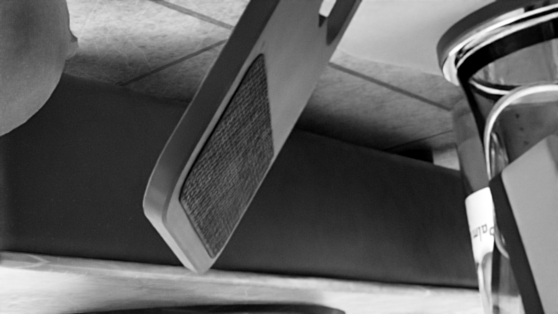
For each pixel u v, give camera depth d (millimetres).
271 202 382
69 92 329
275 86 157
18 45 238
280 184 389
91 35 343
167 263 338
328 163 415
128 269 320
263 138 168
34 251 303
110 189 328
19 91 244
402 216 443
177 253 167
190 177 132
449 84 410
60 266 303
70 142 323
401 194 447
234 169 159
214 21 335
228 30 344
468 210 416
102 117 335
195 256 168
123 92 347
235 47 130
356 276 407
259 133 162
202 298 385
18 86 243
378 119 455
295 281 375
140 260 330
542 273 69
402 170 454
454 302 469
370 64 383
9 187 303
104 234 321
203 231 161
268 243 373
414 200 454
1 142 307
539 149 78
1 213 300
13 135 309
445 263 457
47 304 377
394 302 447
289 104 178
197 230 156
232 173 158
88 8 321
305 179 401
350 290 398
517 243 74
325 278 390
